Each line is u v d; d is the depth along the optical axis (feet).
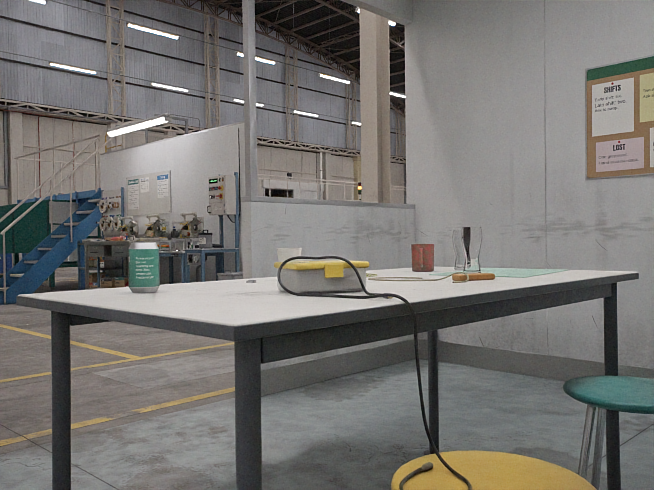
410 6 14.460
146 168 28.059
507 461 3.654
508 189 12.888
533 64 12.482
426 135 14.308
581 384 5.547
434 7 14.118
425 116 14.322
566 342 12.082
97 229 38.587
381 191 24.356
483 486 3.303
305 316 3.094
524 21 12.609
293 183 113.073
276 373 11.439
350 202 12.922
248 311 3.266
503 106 12.947
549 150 12.267
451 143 13.840
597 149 11.608
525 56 12.599
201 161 25.024
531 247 12.552
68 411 4.622
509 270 6.867
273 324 2.934
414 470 3.463
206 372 13.239
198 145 25.156
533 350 12.556
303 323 3.074
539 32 12.391
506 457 3.730
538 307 5.257
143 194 28.177
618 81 11.341
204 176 24.893
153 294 4.425
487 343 13.278
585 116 11.758
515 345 12.827
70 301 3.998
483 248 13.312
